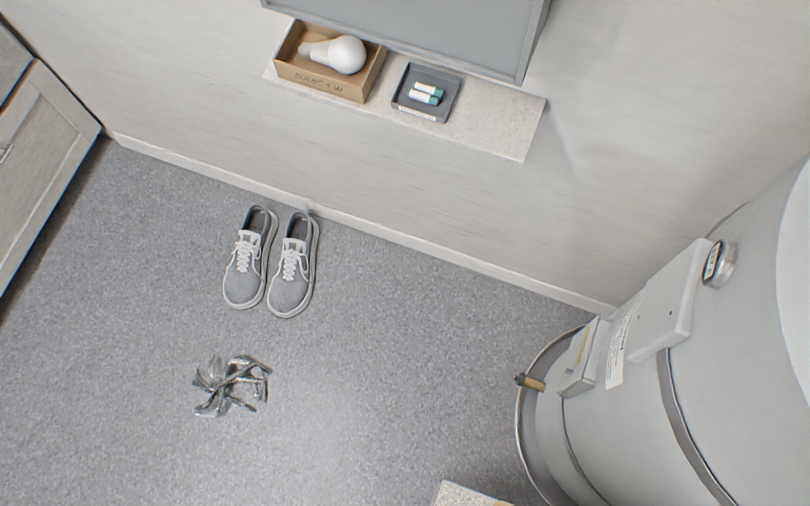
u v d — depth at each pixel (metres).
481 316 1.808
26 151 1.679
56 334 1.824
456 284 1.840
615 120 0.986
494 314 1.809
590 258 1.499
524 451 1.683
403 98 1.004
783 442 0.549
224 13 1.120
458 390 1.744
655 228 1.251
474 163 1.283
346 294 1.840
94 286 1.868
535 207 1.362
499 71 0.818
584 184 1.198
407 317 1.813
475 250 1.735
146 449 1.715
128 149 2.011
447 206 1.532
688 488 0.799
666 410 0.760
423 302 1.826
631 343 0.859
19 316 1.844
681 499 0.847
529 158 1.186
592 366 1.082
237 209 1.935
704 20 0.750
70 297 1.859
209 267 1.877
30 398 1.768
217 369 1.780
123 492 1.682
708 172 1.020
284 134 1.500
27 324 1.836
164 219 1.930
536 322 1.799
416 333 1.798
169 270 1.877
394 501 1.657
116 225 1.928
